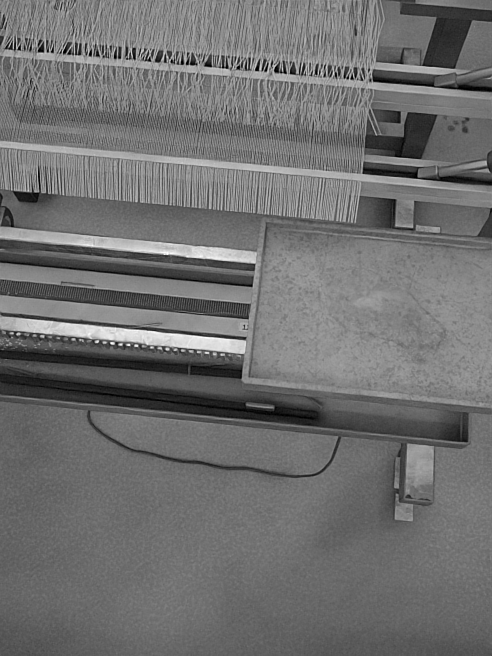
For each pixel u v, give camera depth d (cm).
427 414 100.6
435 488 156.6
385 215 178.7
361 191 69.7
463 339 69.9
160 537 153.0
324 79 63.9
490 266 72.5
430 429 99.9
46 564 151.1
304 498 155.8
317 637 146.6
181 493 156.1
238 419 97.1
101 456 158.6
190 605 148.6
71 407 100.0
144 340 71.7
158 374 102.4
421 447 140.5
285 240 73.4
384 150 184.9
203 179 68.7
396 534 153.4
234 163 68.5
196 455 158.8
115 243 75.2
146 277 106.7
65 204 179.3
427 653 145.7
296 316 70.7
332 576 150.5
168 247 75.1
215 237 176.5
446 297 71.4
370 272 72.3
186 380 102.1
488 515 154.8
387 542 152.9
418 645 146.2
